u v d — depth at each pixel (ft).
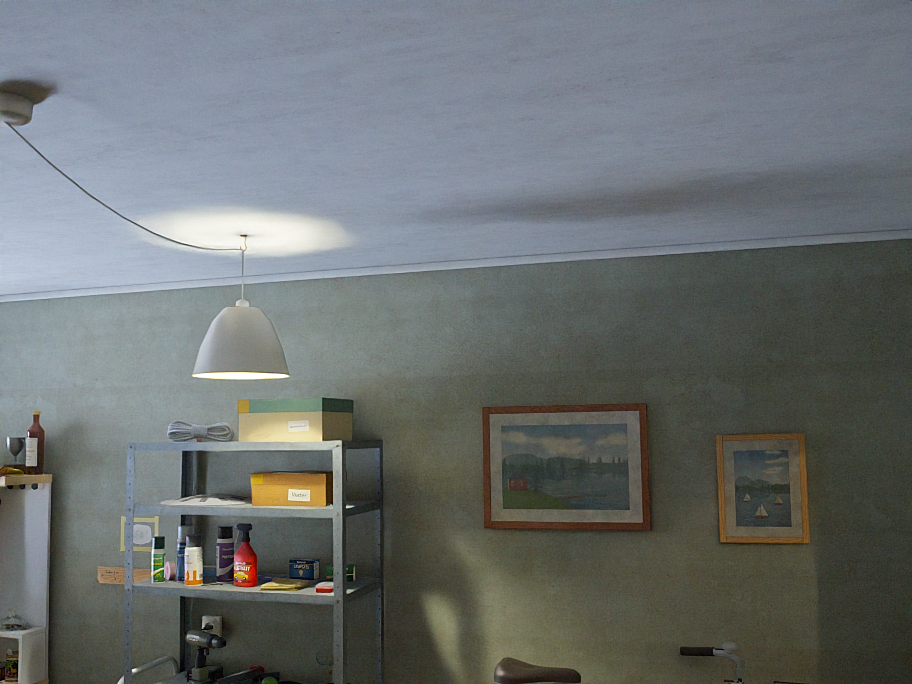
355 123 6.232
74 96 5.620
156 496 12.157
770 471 9.840
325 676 11.178
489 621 10.643
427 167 7.287
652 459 10.283
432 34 4.854
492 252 10.723
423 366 11.216
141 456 12.292
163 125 6.192
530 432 10.677
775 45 5.017
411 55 5.122
